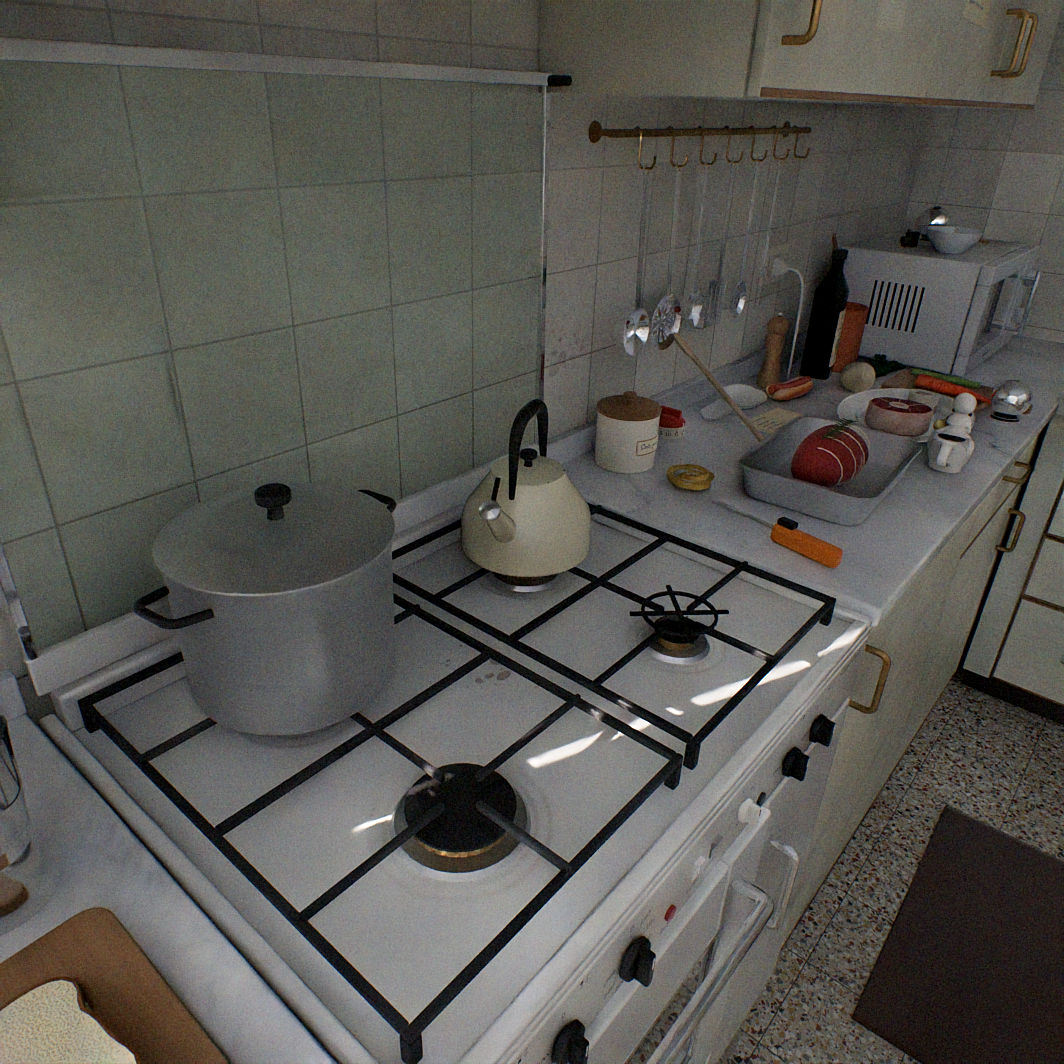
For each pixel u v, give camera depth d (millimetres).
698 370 1747
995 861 1748
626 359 1512
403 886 688
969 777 1974
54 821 707
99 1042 505
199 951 605
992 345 2057
